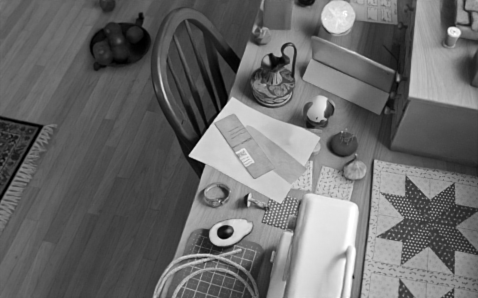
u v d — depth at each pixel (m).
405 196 1.288
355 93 1.456
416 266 1.187
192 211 1.268
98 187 2.169
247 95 1.474
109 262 1.988
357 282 1.174
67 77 2.505
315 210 0.945
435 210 1.268
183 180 2.193
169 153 2.268
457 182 1.313
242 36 2.674
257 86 1.426
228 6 2.799
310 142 1.360
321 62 1.481
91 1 2.809
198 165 1.584
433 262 1.193
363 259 1.205
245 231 1.203
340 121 1.427
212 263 1.192
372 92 1.439
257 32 1.551
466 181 1.315
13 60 2.563
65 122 2.354
